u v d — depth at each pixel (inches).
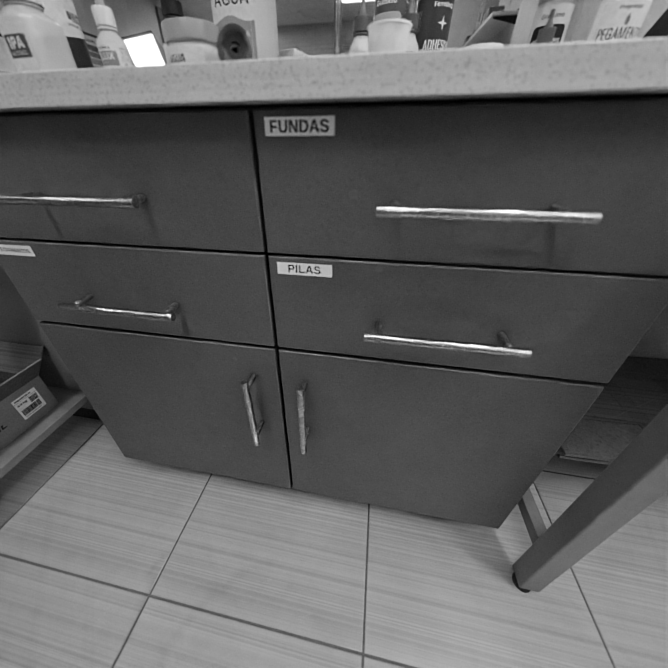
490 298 14.15
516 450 19.51
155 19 176.59
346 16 205.31
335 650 21.41
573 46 8.55
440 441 20.43
